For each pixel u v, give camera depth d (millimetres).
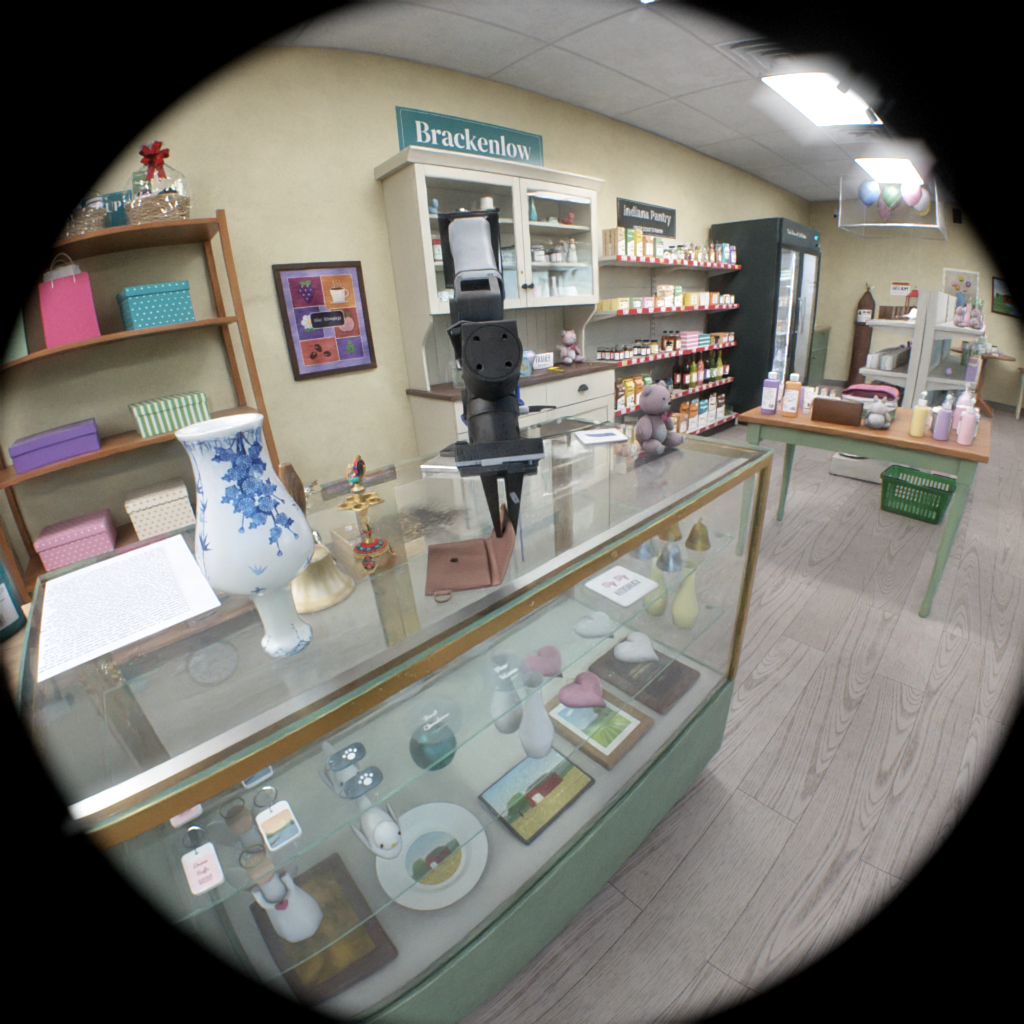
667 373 4469
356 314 2418
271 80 1799
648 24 1884
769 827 1124
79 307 1436
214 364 2043
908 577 2089
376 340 2543
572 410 3074
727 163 4375
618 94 2795
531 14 1805
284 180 2004
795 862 1027
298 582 505
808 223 6148
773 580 2183
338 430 2535
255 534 359
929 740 1272
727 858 1066
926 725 1326
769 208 5225
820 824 1106
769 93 2628
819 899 928
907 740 1291
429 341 2738
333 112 2038
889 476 2662
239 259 1986
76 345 1388
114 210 1578
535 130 2827
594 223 2941
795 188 5307
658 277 3998
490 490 522
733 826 1142
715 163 4251
